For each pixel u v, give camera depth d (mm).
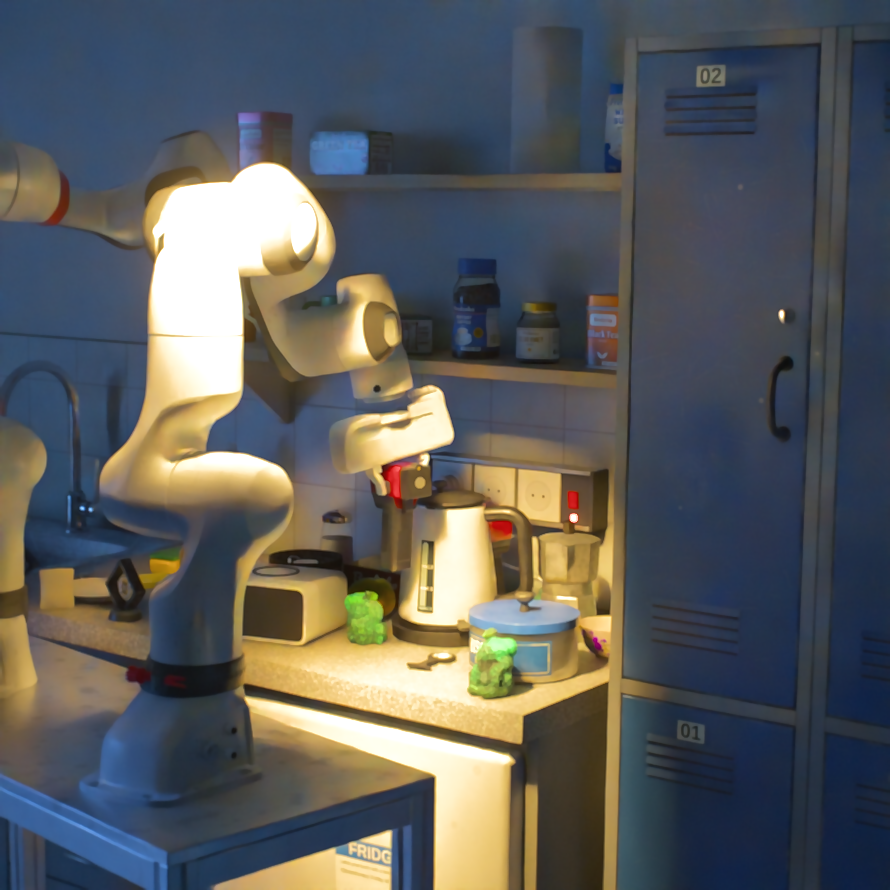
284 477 2011
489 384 2994
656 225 2272
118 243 2622
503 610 2492
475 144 2973
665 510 2304
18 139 3651
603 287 2851
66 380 3483
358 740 2444
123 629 2716
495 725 2301
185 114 3363
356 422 2496
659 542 2314
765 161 2173
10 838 2981
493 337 2844
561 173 2716
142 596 2761
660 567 2316
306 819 1939
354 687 2439
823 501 2170
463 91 2977
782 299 2177
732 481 2242
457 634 2625
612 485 2869
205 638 2026
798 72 2136
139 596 2757
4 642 2393
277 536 2011
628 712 2367
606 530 2883
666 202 2260
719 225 2219
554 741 2346
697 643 2292
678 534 2296
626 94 2280
